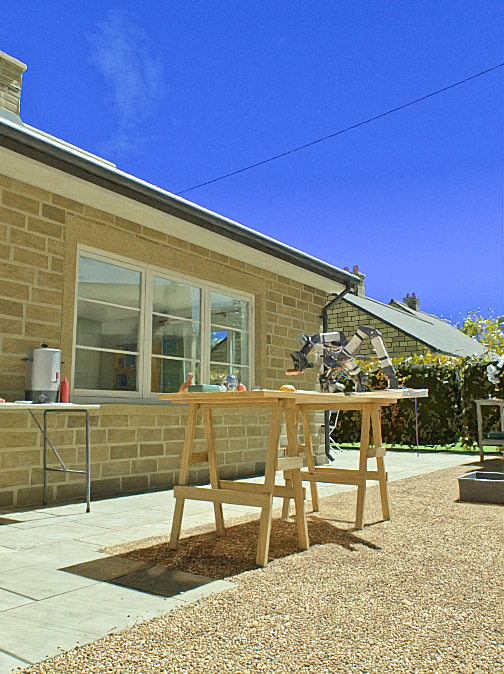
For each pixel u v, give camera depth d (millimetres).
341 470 3702
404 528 3251
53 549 2724
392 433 11275
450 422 10512
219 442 5828
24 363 4126
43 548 2744
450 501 4288
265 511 2487
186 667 1456
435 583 2185
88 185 4270
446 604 1945
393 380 3420
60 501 4258
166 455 5205
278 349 6871
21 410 4076
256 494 2515
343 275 7406
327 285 7578
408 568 2406
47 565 2436
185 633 1680
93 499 4370
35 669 1441
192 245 5743
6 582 2188
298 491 2716
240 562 2495
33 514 3697
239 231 5622
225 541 2907
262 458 6411
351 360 3516
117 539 2950
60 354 4005
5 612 1850
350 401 3222
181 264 5576
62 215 4500
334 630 1701
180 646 1583
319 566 2432
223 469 5845
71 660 1494
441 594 2048
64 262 4473
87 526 3297
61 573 2312
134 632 1693
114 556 2594
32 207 4287
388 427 11335
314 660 1496
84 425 4502
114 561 2505
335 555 2641
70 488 4351
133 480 4863
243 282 6390
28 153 3855
